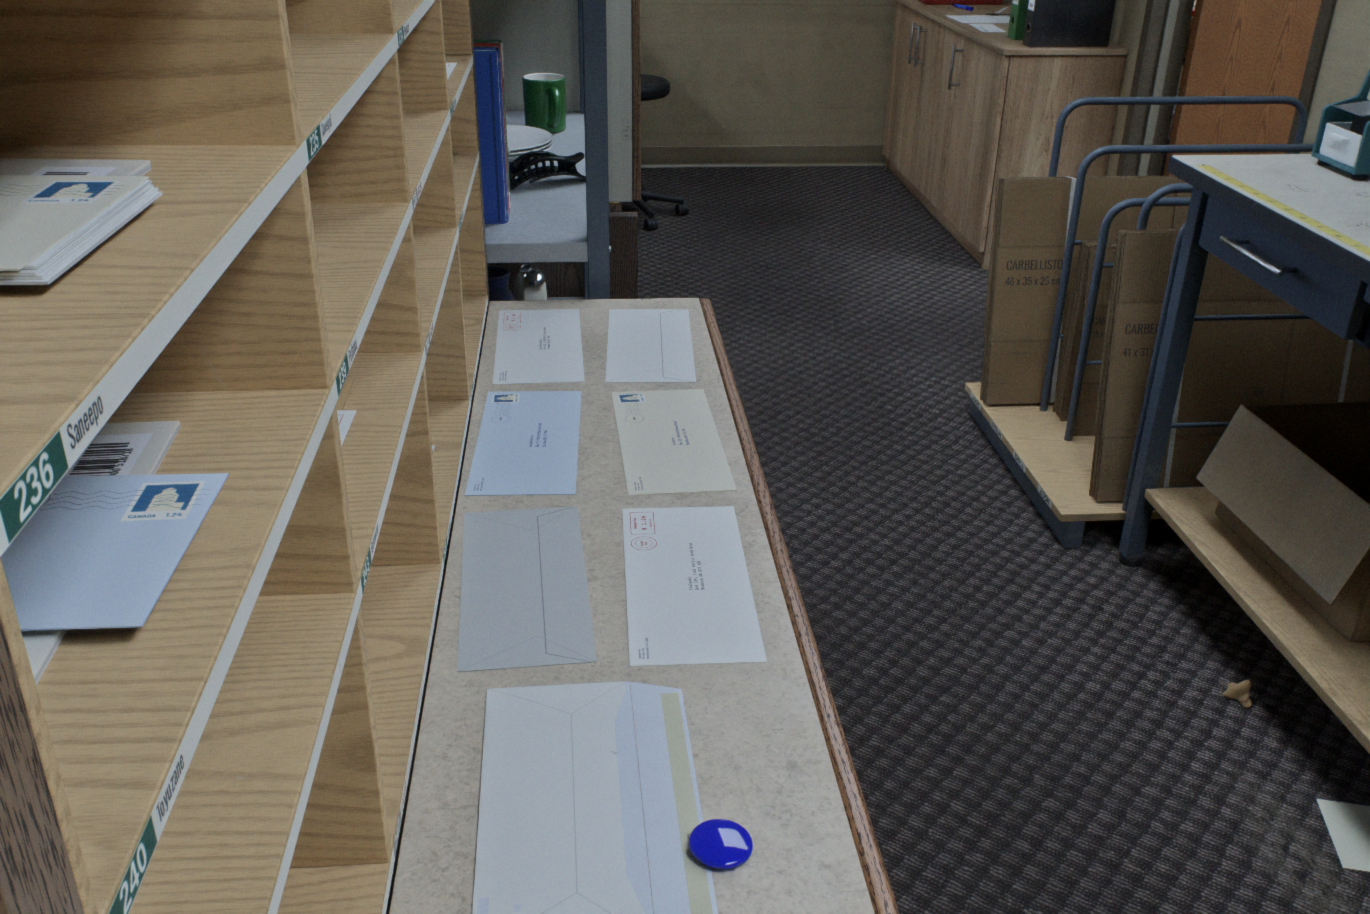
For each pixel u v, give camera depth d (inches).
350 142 33.59
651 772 32.23
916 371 145.34
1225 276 104.12
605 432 50.57
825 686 35.64
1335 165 88.49
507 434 50.21
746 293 169.37
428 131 42.65
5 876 9.80
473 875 29.01
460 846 29.83
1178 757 84.67
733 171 230.93
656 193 201.63
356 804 27.41
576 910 27.90
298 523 24.11
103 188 16.79
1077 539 109.11
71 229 15.07
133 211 16.40
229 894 17.85
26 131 20.39
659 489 46.16
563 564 41.33
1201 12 157.81
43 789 10.51
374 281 28.41
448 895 28.46
